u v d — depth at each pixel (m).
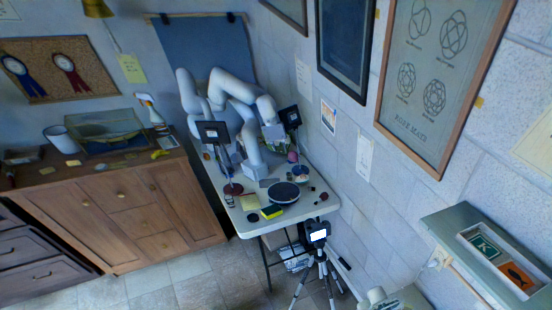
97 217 1.567
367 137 1.090
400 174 1.006
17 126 1.409
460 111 0.675
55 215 1.457
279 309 1.929
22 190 1.294
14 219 1.391
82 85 1.409
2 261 1.506
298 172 1.622
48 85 1.352
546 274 0.649
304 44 1.214
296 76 1.412
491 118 0.633
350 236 1.674
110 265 1.844
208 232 2.058
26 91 1.330
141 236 1.794
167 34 1.423
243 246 2.232
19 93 1.330
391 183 1.078
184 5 1.393
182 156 1.552
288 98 1.623
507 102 0.589
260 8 1.448
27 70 1.281
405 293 1.194
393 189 1.083
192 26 1.448
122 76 1.470
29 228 1.450
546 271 0.654
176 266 2.057
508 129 0.610
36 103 1.373
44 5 1.182
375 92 0.940
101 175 1.414
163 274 2.006
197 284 1.984
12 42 1.204
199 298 1.920
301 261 2.136
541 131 0.535
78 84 1.401
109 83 1.457
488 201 0.731
